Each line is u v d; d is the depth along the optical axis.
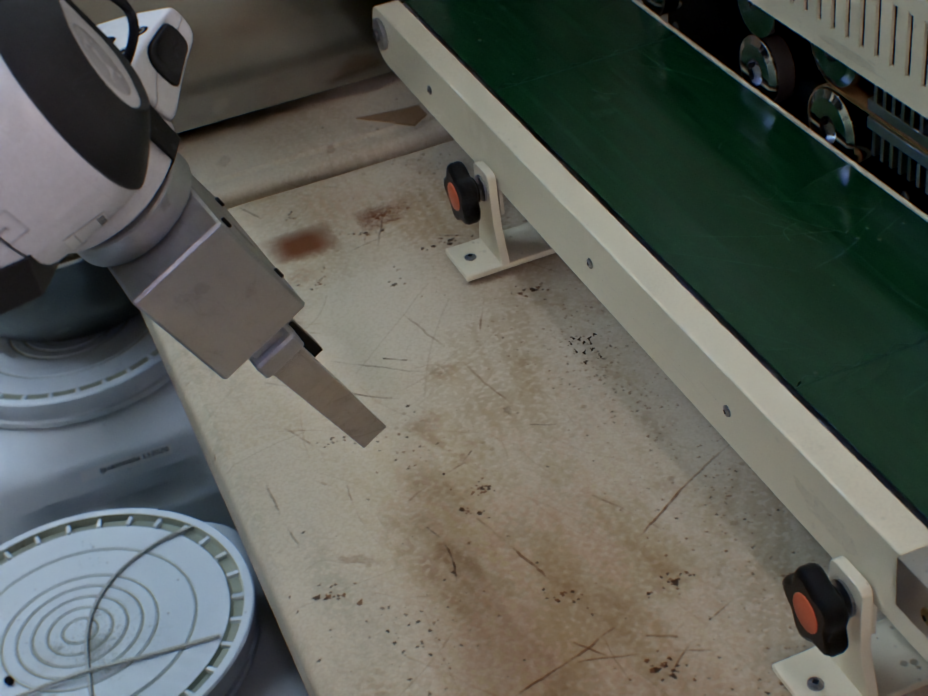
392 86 1.407
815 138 1.027
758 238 0.937
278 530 0.951
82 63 0.594
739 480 0.939
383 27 1.264
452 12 1.243
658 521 0.919
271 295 0.775
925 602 0.704
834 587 0.763
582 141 1.055
